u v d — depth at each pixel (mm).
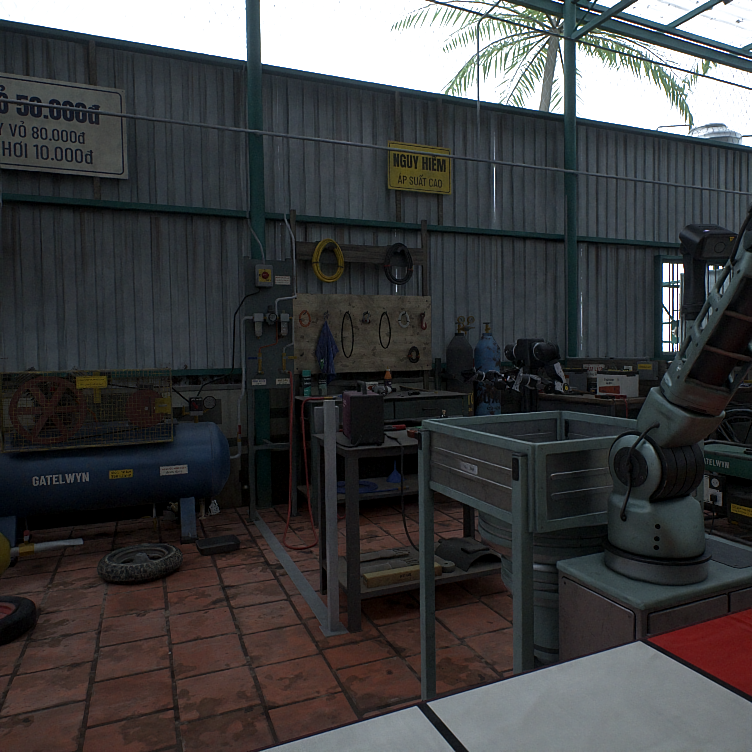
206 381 4451
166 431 3690
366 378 4946
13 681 2128
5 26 3837
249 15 4319
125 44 4105
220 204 4468
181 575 3126
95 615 2661
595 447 1155
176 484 3657
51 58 4020
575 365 5347
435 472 1460
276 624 2543
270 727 1846
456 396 4371
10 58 3930
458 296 5254
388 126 4965
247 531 3884
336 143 4550
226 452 3838
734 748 528
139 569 3001
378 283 4964
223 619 2600
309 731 1820
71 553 3503
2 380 3456
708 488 3555
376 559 2869
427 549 1488
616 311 5961
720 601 985
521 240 5512
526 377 3001
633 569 1003
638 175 6000
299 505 4500
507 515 1179
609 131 5840
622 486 1044
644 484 1001
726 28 6057
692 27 6058
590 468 1156
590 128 5750
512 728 561
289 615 2628
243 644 2376
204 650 2330
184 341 4382
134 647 2362
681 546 980
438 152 5039
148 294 4280
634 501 1024
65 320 4083
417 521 4048
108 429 3564
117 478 3510
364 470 4876
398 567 2712
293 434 4223
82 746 1770
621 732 553
